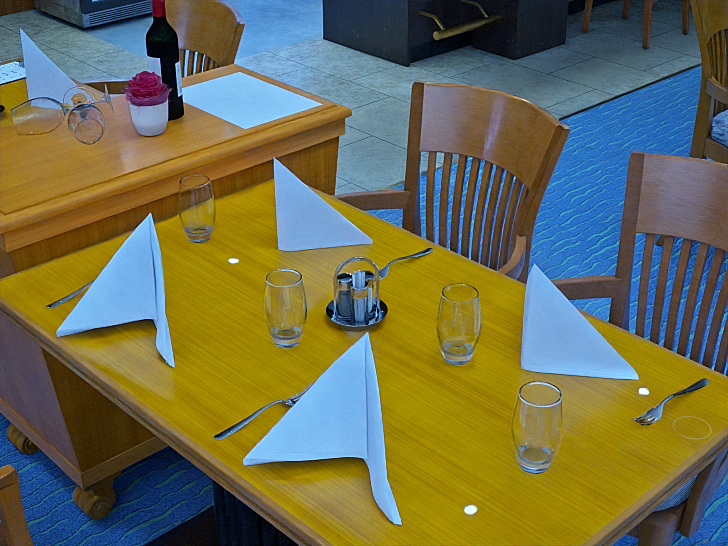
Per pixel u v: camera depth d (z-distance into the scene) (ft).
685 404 6.026
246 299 7.015
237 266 7.393
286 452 5.492
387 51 18.767
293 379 6.241
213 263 7.430
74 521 8.810
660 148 15.500
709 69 11.717
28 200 7.415
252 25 20.664
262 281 7.216
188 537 8.399
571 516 5.242
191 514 8.890
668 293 11.971
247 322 6.774
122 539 8.633
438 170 14.826
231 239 7.734
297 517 5.240
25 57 9.947
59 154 8.100
